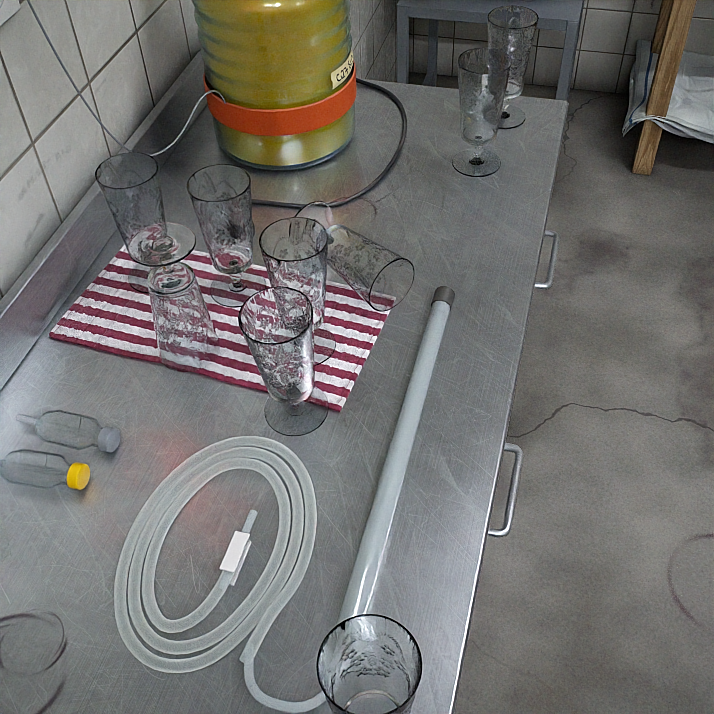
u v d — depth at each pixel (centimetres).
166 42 133.6
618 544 182.1
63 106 109.7
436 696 76.0
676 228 253.3
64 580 85.1
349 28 233.6
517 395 211.3
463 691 161.9
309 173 131.2
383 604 82.2
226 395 101.0
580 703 159.6
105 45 116.9
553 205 262.8
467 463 93.2
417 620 81.0
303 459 94.3
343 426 97.2
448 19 235.3
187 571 85.3
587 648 166.8
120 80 122.2
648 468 195.2
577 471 195.2
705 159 276.6
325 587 83.6
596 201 263.4
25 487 92.9
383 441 95.6
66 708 76.4
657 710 158.3
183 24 138.1
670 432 201.9
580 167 275.9
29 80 102.1
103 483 93.0
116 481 93.1
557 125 138.0
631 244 249.0
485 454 93.9
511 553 181.5
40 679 78.3
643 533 183.7
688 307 230.4
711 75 271.5
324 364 103.2
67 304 112.8
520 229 120.3
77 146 114.4
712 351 219.1
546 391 211.8
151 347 106.2
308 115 124.5
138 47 125.5
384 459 93.9
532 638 168.5
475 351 104.5
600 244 249.4
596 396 210.2
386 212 124.0
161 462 94.6
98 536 88.4
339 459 94.1
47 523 89.7
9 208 102.5
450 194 126.4
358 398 100.0
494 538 184.1
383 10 267.8
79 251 114.2
